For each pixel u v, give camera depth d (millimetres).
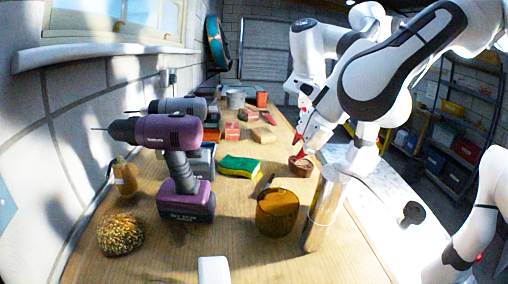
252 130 748
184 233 303
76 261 152
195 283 209
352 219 357
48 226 128
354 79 206
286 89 488
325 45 429
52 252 111
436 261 222
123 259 209
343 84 223
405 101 214
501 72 537
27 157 114
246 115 905
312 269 247
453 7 102
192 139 267
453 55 1224
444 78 1708
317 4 3460
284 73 4342
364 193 615
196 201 308
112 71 384
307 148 385
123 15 495
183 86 1181
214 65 3041
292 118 3827
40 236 98
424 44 144
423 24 141
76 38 268
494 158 146
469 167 1067
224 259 217
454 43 123
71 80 229
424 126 1819
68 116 231
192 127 267
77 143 260
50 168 171
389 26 517
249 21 3751
